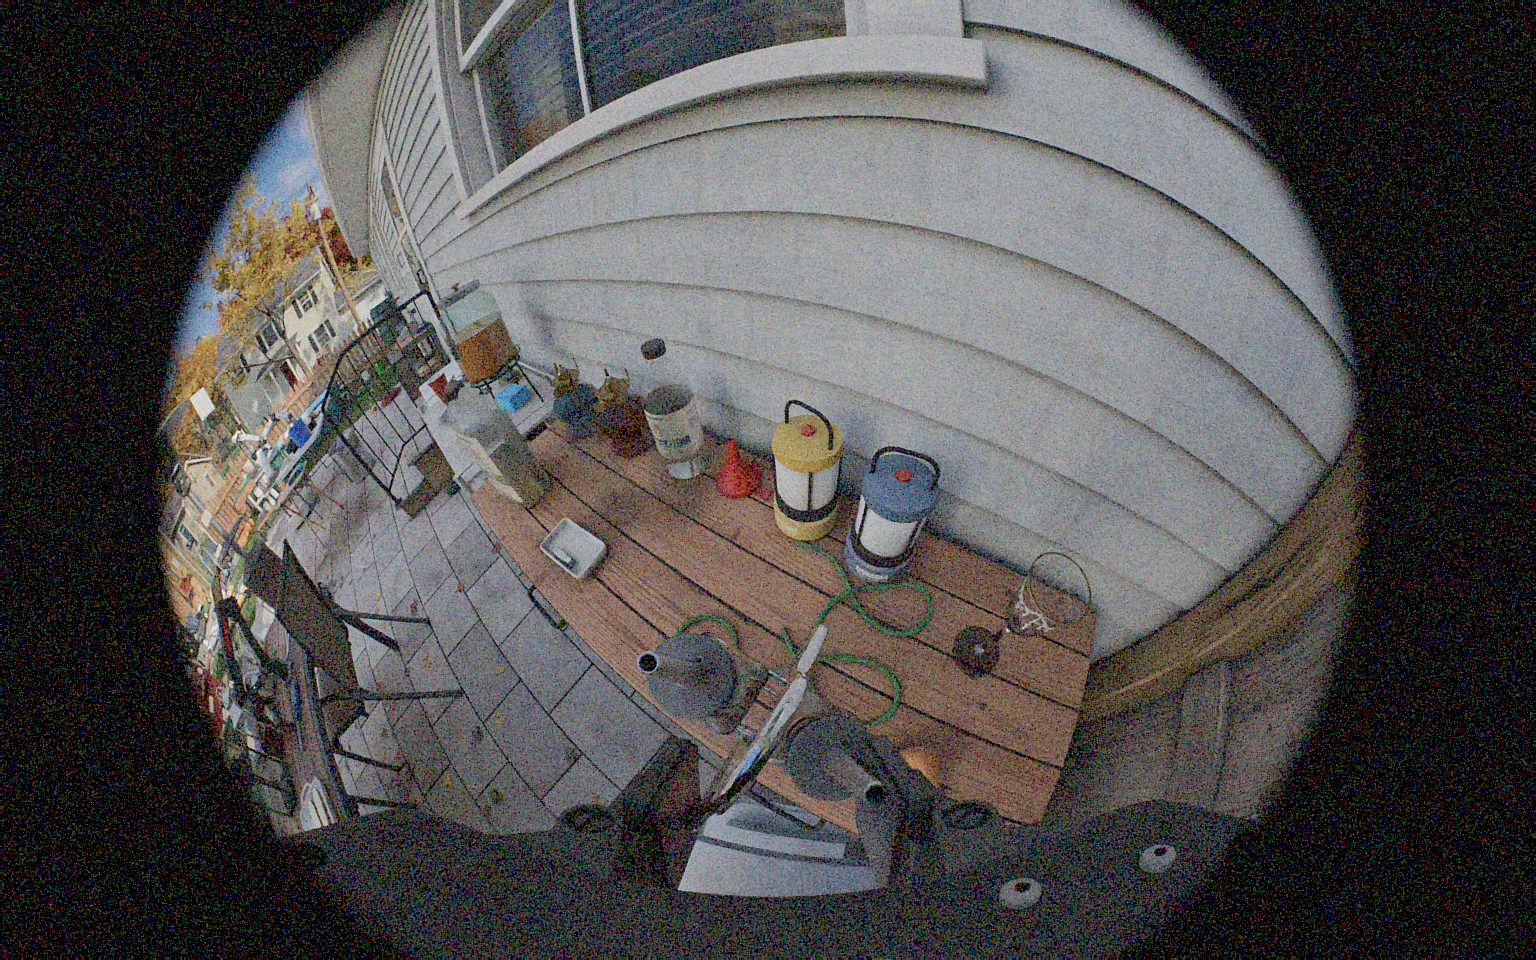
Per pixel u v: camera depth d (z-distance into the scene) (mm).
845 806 308
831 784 91
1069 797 366
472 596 1466
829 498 503
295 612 492
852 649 442
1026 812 249
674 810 56
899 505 376
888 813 51
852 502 600
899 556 451
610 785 943
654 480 666
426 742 923
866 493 399
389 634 1270
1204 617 236
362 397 3866
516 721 1076
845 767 75
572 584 530
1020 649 402
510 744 1005
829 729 102
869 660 423
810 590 504
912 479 390
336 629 771
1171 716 249
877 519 404
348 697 593
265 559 775
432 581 1519
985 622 438
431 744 924
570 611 499
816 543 555
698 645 118
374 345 4406
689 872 321
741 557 548
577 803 880
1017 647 405
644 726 1103
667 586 523
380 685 1054
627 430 772
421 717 1001
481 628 1351
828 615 477
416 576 1539
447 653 1246
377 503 1998
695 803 72
